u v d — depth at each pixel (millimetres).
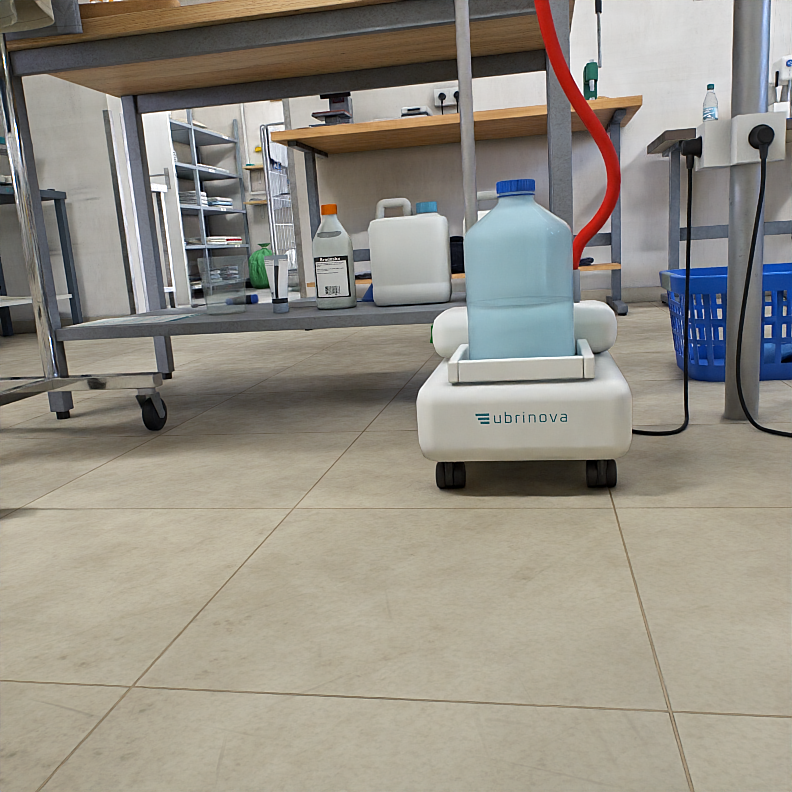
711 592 759
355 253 3758
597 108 3111
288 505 1107
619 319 3164
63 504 1183
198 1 7365
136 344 3461
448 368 1049
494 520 993
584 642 682
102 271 4350
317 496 1139
